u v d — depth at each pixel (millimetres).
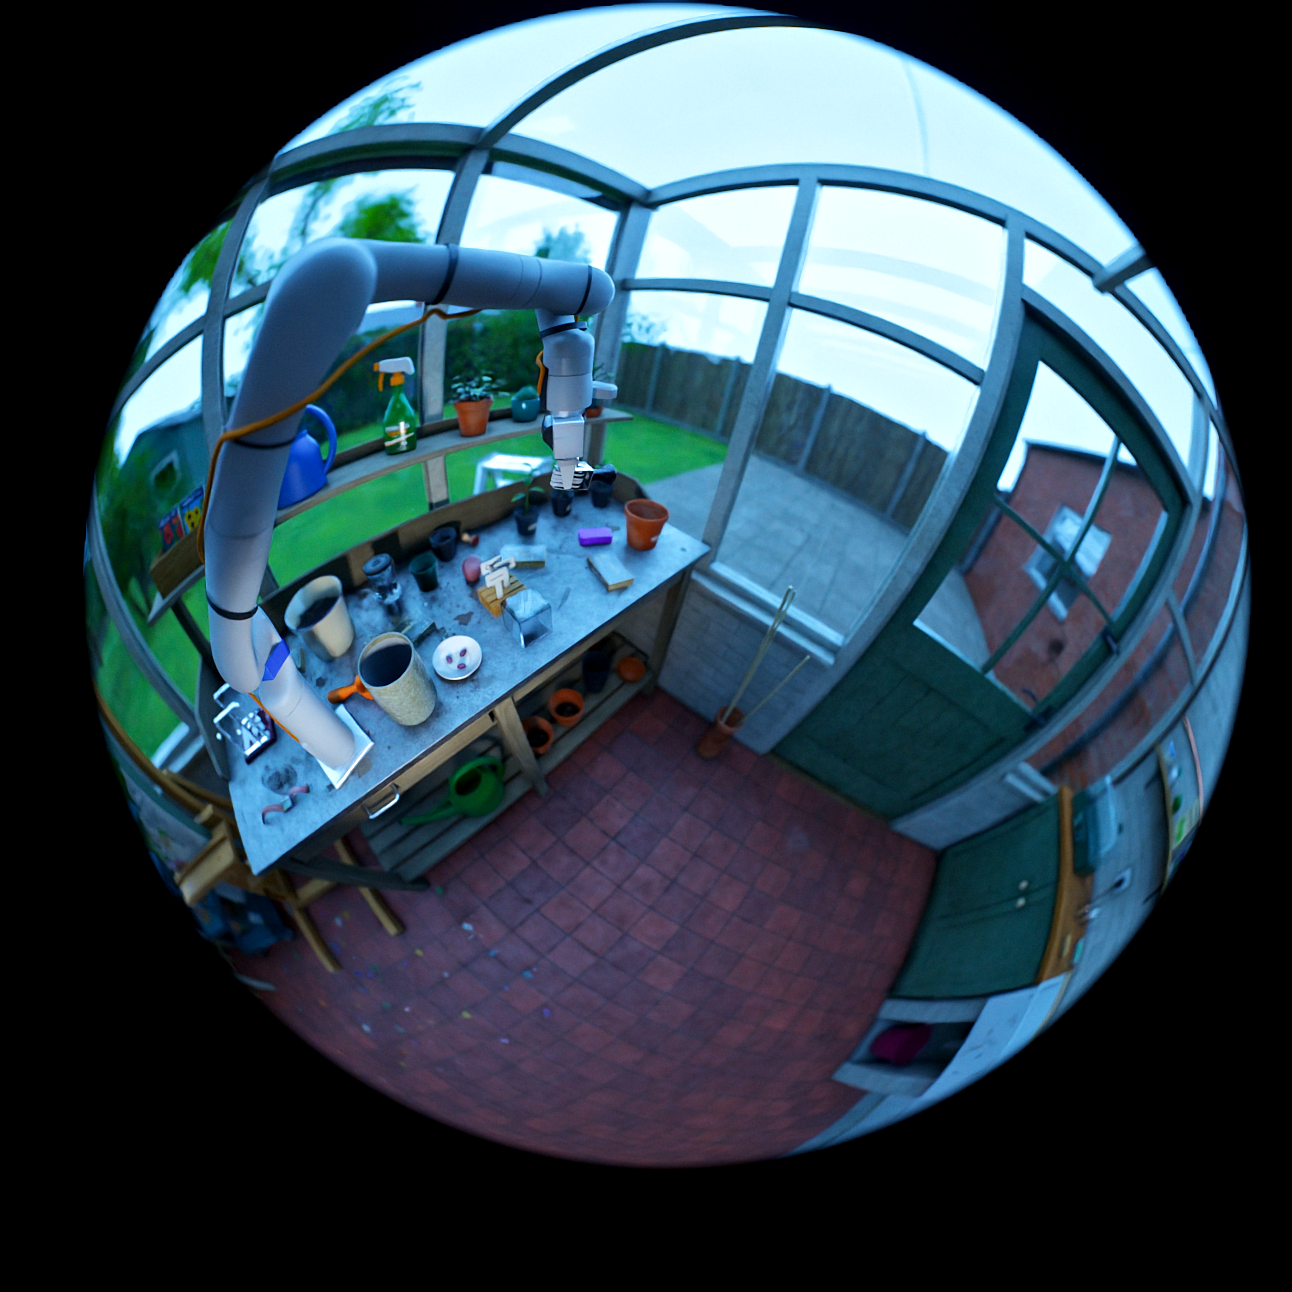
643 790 1225
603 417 931
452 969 354
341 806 251
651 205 591
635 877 911
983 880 481
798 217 422
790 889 902
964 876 610
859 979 443
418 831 663
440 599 667
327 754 271
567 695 1201
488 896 688
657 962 614
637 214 612
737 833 1118
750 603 1140
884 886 851
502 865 815
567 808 1088
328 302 57
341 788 275
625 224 629
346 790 278
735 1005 439
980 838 703
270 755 213
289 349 55
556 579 812
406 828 649
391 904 463
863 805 1238
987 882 450
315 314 55
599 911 766
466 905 621
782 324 659
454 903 606
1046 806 424
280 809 155
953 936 351
